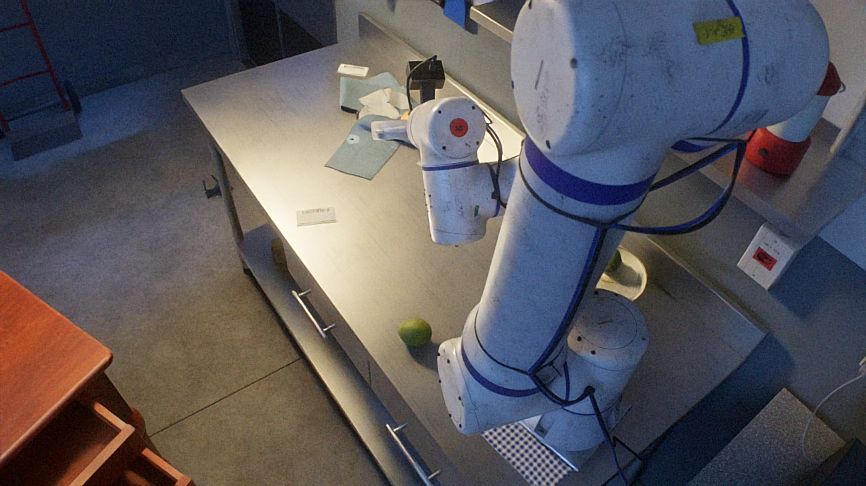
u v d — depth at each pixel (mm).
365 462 1968
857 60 853
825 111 932
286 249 1509
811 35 445
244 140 1684
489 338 777
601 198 511
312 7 2568
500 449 1090
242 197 2823
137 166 2941
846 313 1044
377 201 1537
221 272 2497
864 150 896
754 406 1334
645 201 1372
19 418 1200
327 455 1977
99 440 1308
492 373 812
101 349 1336
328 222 1473
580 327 933
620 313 956
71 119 3153
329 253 1404
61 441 1297
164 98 3371
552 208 540
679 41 411
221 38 3672
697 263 1314
